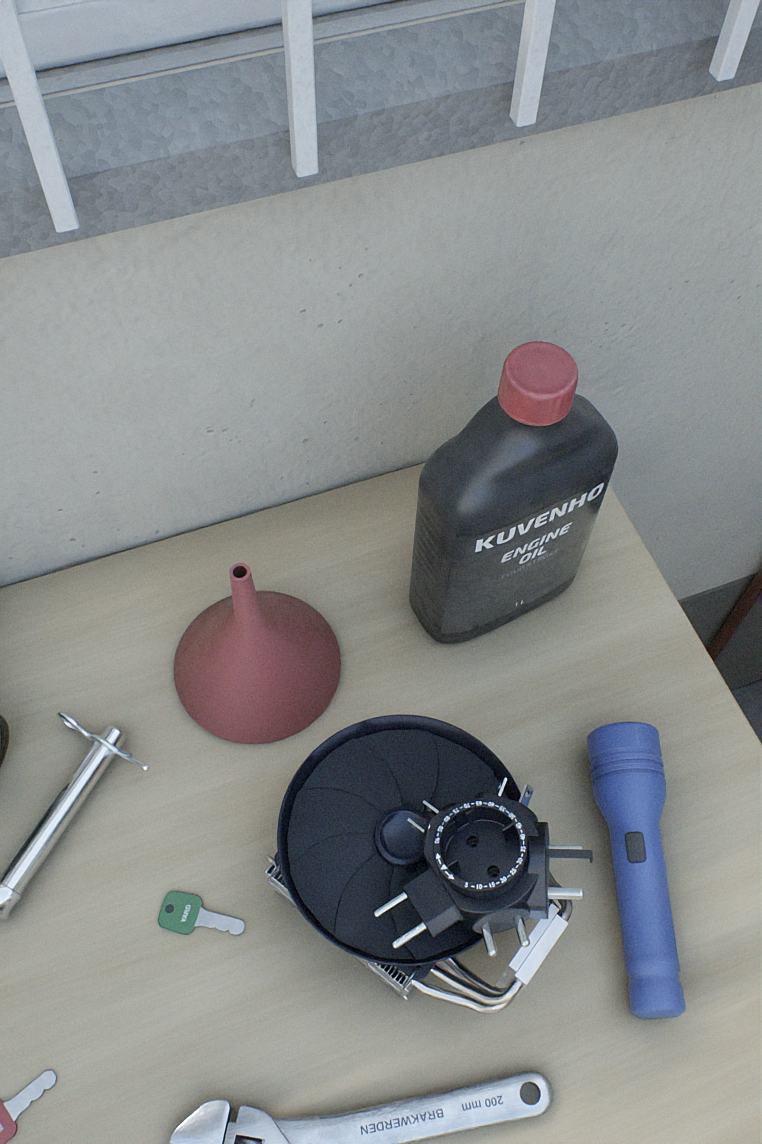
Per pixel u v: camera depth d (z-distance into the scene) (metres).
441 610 0.658
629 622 0.715
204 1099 0.561
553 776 0.658
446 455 0.571
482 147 0.555
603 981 0.598
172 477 0.691
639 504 0.981
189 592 0.715
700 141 0.612
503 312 0.675
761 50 0.534
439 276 0.625
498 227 0.609
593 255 0.661
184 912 0.607
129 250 0.527
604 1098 0.568
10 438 0.606
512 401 0.529
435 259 0.612
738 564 1.206
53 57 0.446
